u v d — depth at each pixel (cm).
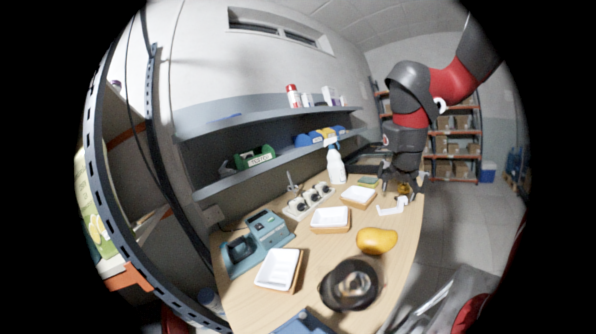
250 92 62.7
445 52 73.0
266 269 25.2
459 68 7.6
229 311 15.6
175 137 29.1
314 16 88.4
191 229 41.6
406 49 126.6
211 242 43.3
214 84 49.0
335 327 11.6
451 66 9.4
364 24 100.5
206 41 38.7
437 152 140.6
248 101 61.4
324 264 27.3
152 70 21.7
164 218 33.6
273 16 65.4
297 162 86.5
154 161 31.3
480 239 34.8
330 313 14.8
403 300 45.6
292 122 81.0
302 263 29.1
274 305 18.2
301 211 50.7
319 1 63.0
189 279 38.1
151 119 28.2
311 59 92.4
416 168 22.8
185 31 26.8
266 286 19.7
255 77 63.4
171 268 32.7
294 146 82.8
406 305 40.5
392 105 19.8
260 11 54.8
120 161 19.4
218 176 54.0
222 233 49.3
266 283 21.7
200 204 48.9
